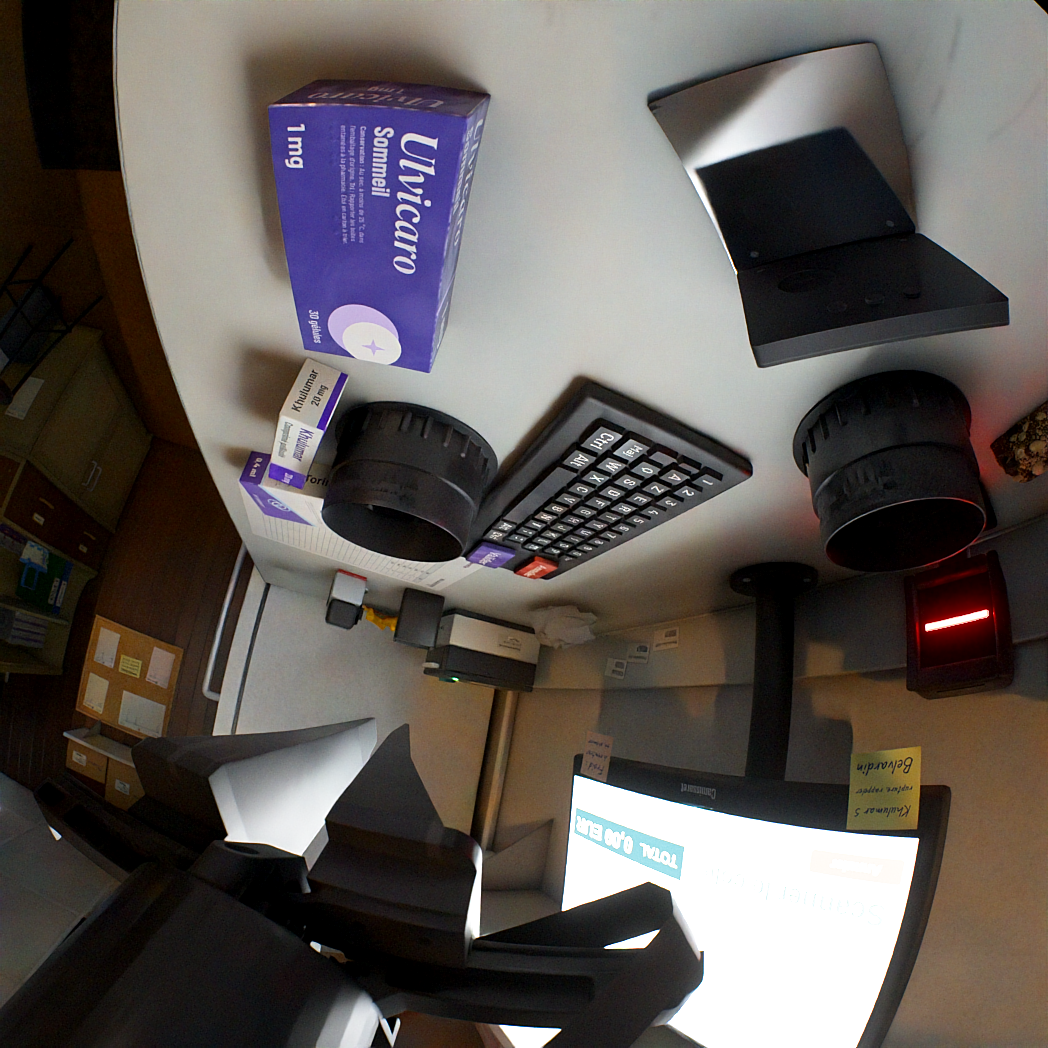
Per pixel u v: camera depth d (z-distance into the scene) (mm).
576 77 85
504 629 818
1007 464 151
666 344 187
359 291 147
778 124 80
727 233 125
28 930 471
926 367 144
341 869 62
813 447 205
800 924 183
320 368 234
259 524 543
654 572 467
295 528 530
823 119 72
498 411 259
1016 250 69
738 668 501
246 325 207
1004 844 146
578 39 73
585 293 170
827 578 402
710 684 536
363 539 332
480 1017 50
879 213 92
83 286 1094
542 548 418
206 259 160
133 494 2178
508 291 176
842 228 105
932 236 89
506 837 905
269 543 624
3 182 489
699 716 561
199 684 2102
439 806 1000
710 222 125
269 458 349
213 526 2377
